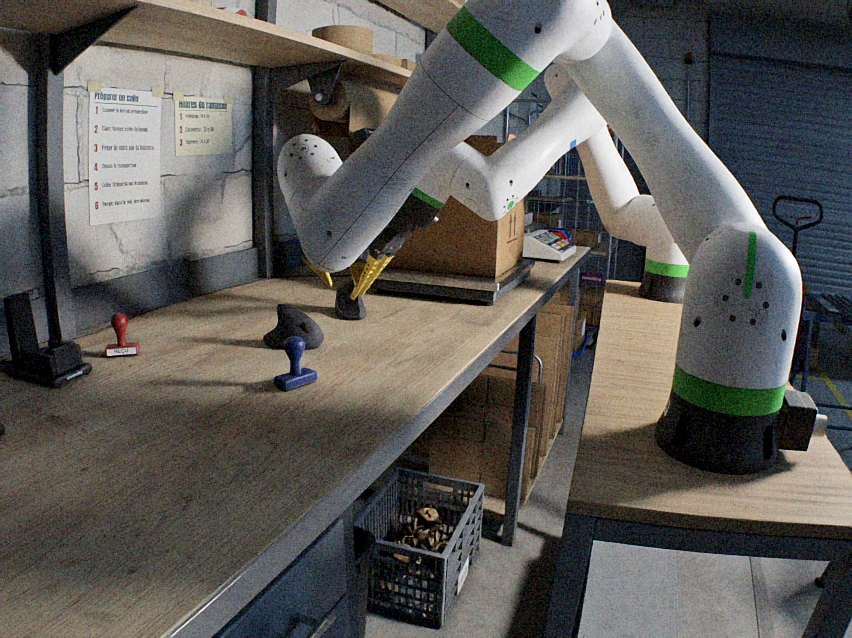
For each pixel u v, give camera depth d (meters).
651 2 4.558
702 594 1.540
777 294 0.504
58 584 0.378
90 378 0.821
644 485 0.536
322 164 0.824
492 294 1.332
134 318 1.172
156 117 1.195
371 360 0.961
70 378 0.795
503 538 1.848
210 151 1.385
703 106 4.743
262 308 1.283
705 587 1.571
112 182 1.112
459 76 0.621
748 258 0.507
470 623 1.487
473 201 1.069
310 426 0.710
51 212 0.933
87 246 1.077
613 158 1.390
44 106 0.879
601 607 1.216
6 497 0.481
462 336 1.110
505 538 1.845
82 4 0.710
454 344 1.059
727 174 0.690
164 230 1.283
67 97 0.959
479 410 2.166
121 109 1.095
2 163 0.852
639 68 0.705
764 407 0.536
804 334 2.247
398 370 0.918
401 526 1.955
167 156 1.253
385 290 1.457
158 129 1.208
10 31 0.806
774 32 4.101
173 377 0.849
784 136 4.468
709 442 0.557
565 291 3.537
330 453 0.644
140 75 1.125
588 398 0.757
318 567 0.601
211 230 1.437
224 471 0.589
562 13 0.566
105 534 0.455
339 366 0.928
